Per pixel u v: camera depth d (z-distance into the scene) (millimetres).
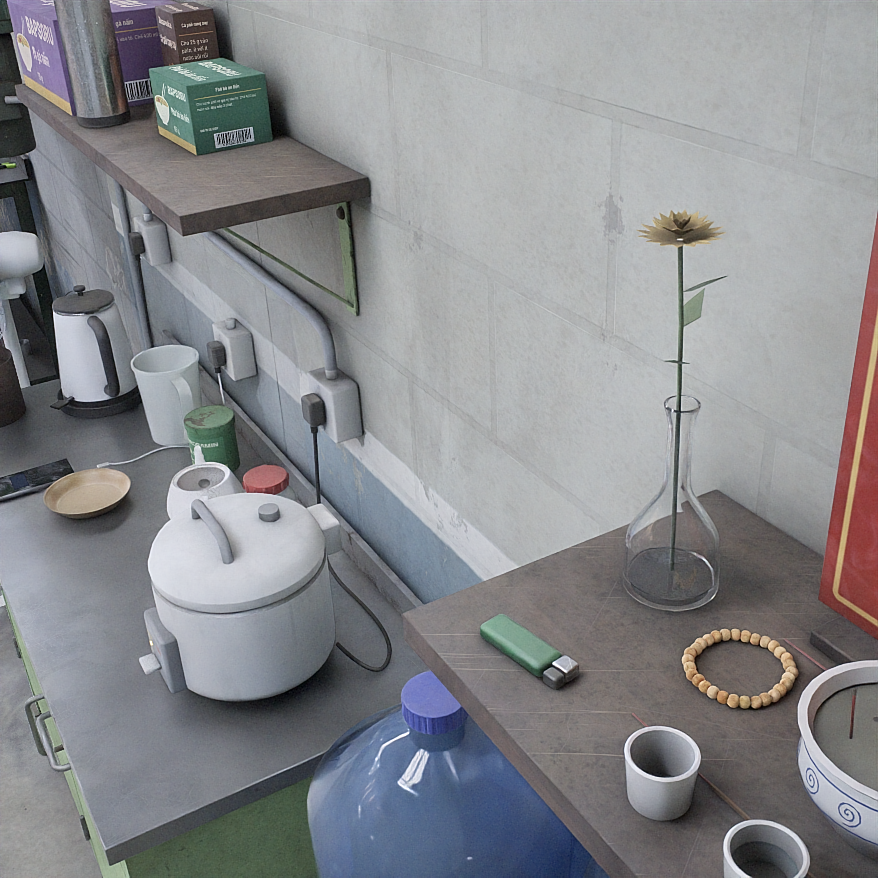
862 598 723
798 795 630
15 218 4114
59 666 1546
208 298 2112
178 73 1478
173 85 1446
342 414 1560
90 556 1777
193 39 1578
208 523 1385
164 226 2228
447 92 1116
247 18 1531
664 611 778
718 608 779
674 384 927
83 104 1594
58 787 2411
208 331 2180
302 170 1367
